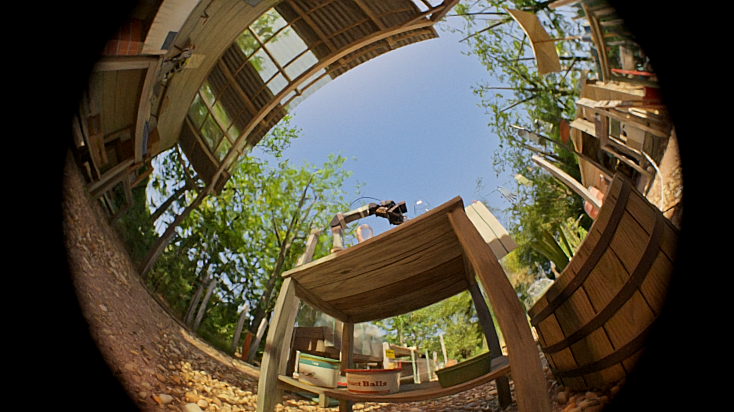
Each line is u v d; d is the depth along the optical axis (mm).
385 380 230
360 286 650
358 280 626
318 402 437
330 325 3306
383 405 516
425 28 1143
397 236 508
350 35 1225
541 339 146
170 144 1075
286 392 467
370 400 158
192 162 1701
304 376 263
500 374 92
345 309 781
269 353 301
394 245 527
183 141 1415
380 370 253
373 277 616
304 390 269
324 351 768
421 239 518
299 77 1321
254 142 1916
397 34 1244
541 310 193
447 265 599
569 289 115
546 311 169
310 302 645
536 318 205
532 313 241
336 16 989
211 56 632
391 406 463
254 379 463
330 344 855
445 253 560
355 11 962
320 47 1286
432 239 520
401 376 1644
